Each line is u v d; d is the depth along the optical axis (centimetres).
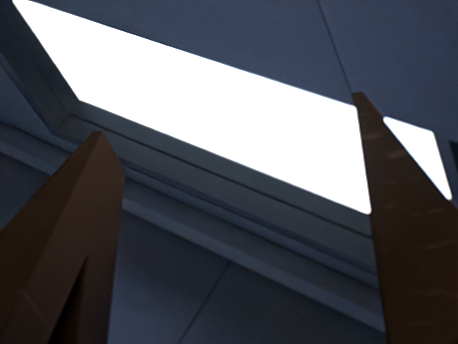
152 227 250.2
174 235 246.4
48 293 13.7
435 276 11.1
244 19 148.2
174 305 234.1
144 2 163.3
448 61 125.9
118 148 236.6
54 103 244.6
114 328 235.9
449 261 11.2
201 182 221.8
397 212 12.1
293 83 155.7
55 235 14.0
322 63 144.7
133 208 240.7
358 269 199.7
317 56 144.0
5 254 13.8
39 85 239.1
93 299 14.8
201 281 235.6
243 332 223.6
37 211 14.4
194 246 242.3
